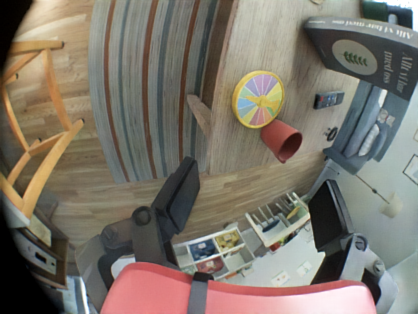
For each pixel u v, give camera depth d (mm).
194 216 1166
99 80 362
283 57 236
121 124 507
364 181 1770
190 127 711
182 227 69
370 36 120
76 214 499
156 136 635
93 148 466
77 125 332
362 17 265
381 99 1079
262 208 1852
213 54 455
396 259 942
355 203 1879
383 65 147
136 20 327
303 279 1399
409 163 1113
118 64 382
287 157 298
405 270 608
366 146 1317
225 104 233
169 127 649
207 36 509
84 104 363
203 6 421
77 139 394
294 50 238
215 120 242
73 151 396
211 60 464
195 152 809
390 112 1264
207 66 470
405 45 80
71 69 259
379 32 105
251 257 1423
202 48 531
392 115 1244
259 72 215
